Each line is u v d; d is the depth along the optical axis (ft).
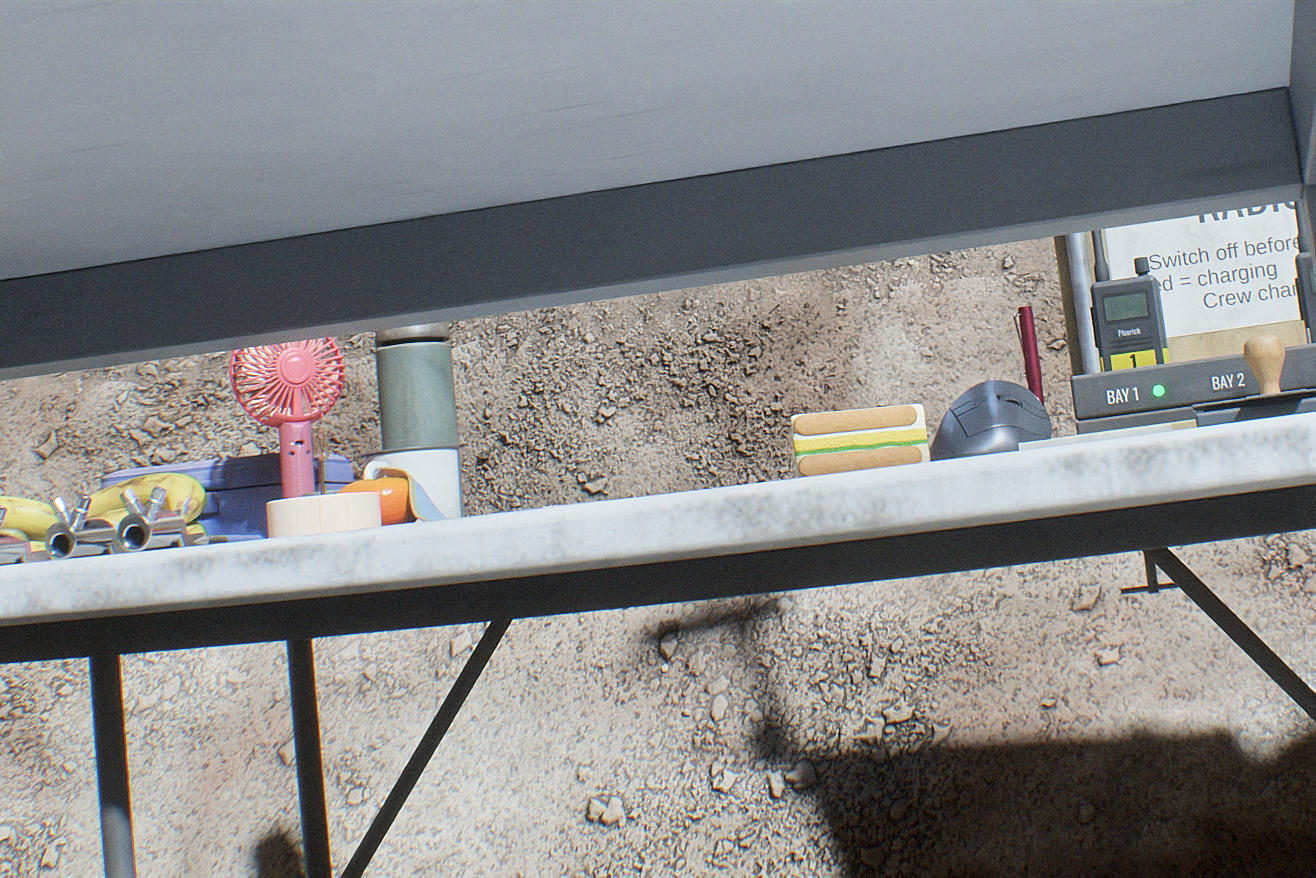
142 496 5.686
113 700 5.093
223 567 4.619
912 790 7.401
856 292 8.447
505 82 2.397
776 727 7.700
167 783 8.249
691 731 7.793
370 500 4.968
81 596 4.688
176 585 4.638
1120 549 4.329
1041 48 2.543
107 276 3.277
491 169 2.885
